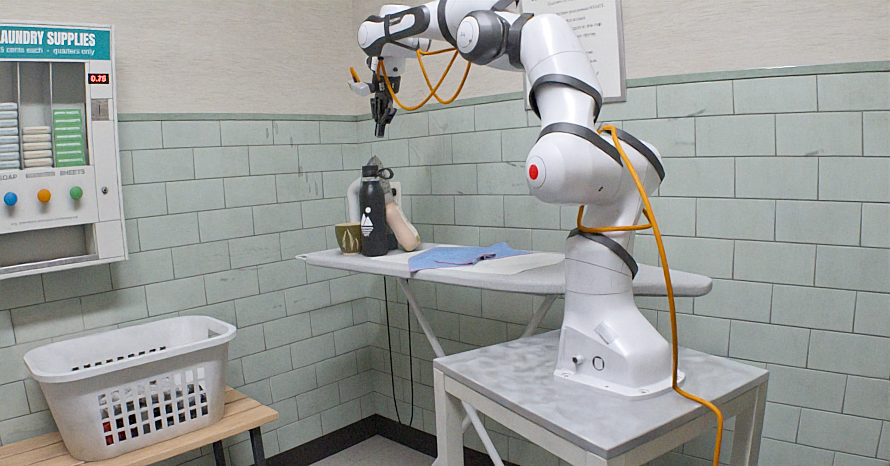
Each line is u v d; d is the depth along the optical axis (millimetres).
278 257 1966
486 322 1883
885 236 1063
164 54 1596
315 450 2124
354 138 2185
